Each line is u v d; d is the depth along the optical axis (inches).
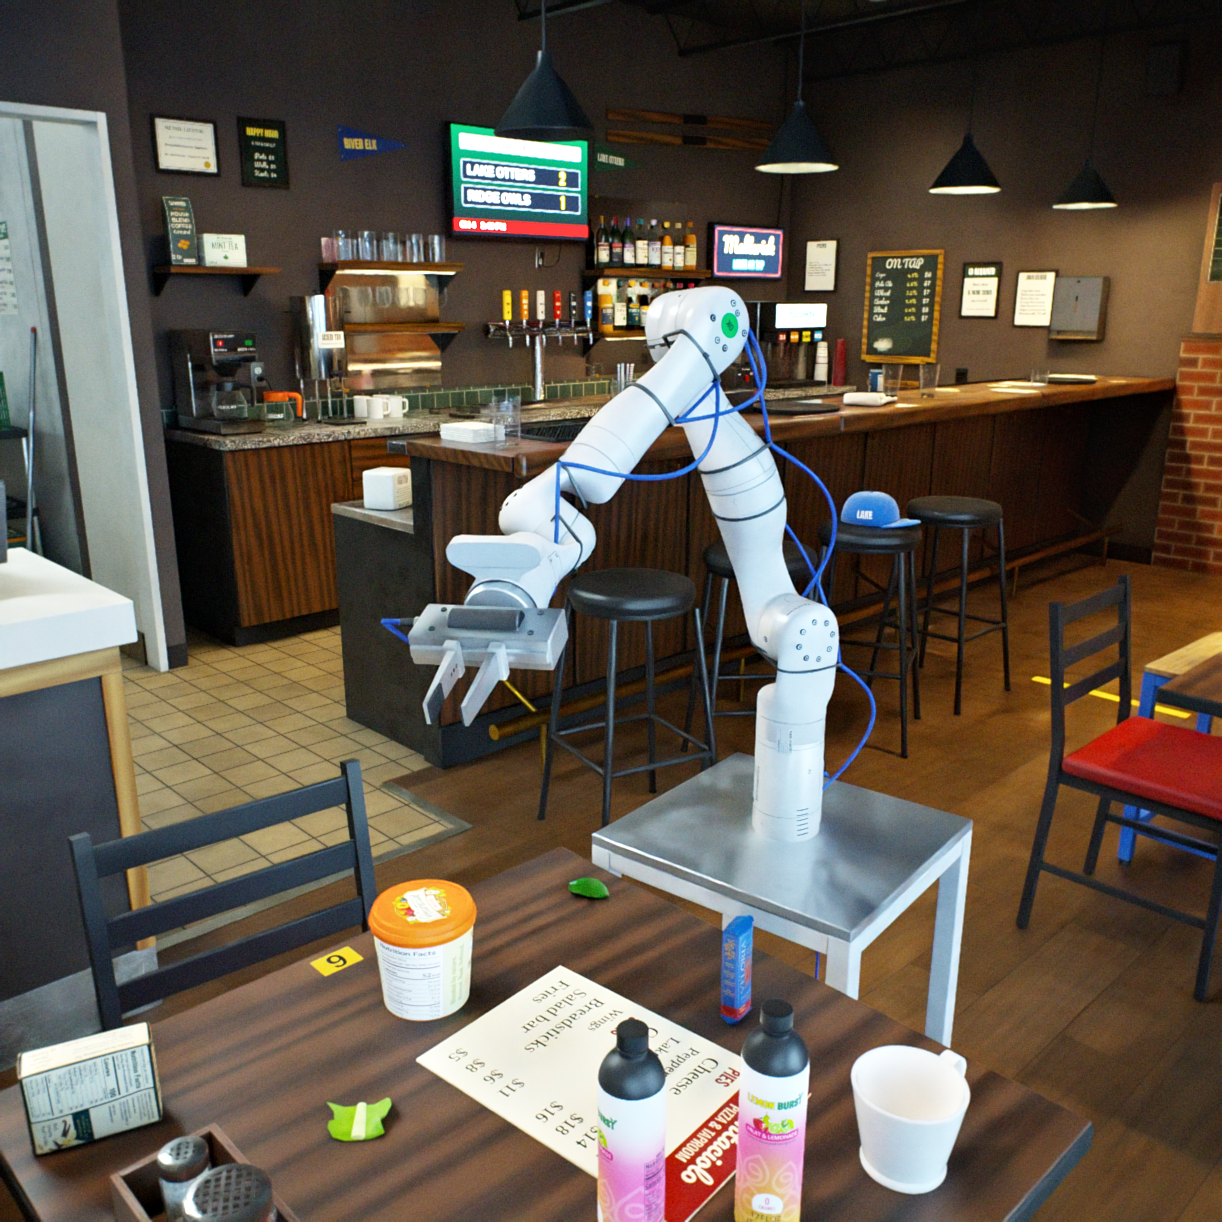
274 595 194.61
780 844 59.05
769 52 289.84
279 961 102.32
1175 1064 88.76
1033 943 105.41
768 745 58.40
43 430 200.88
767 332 289.04
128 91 185.20
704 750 123.08
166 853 58.65
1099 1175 77.48
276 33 200.26
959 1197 37.56
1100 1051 90.27
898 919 109.45
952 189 194.99
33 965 87.76
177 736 154.85
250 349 189.52
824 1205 37.22
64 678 84.45
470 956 47.74
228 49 195.01
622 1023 33.35
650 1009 47.48
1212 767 98.98
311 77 206.37
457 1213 36.87
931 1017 65.04
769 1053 33.71
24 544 209.30
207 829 59.86
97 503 188.04
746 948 45.77
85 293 174.09
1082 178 218.26
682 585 117.35
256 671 181.92
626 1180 33.40
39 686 83.30
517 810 132.63
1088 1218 73.85
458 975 46.84
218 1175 33.48
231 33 194.82
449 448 129.56
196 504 194.96
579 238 253.20
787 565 129.28
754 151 293.47
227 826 60.57
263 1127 40.67
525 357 254.37
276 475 190.30
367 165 217.72
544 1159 39.19
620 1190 33.56
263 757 147.82
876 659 172.52
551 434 139.05
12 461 217.28
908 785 139.67
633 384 48.10
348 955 51.31
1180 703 86.06
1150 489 253.07
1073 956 103.34
